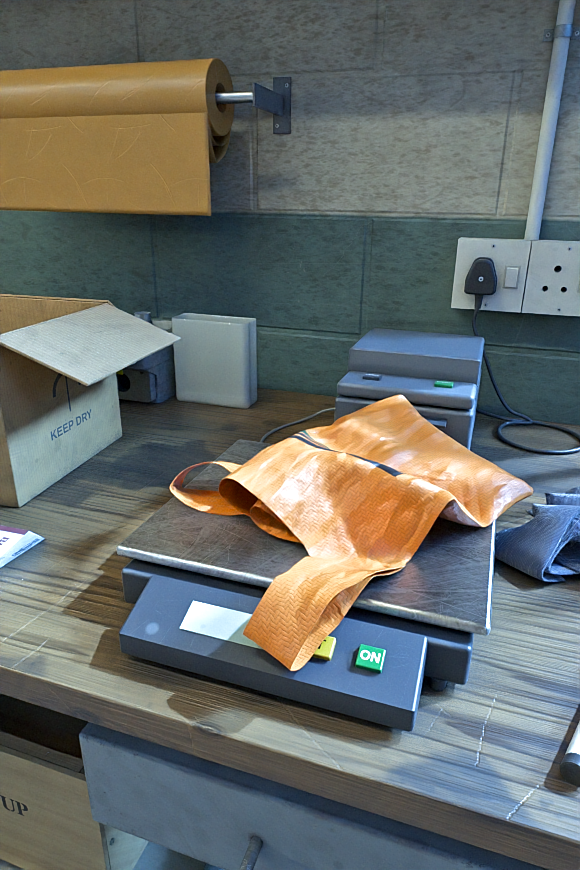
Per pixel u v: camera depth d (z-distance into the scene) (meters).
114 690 0.424
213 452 0.818
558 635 0.484
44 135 0.943
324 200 0.980
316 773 0.375
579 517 0.556
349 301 1.024
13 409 0.639
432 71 0.870
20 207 1.003
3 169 0.988
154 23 0.968
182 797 0.448
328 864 0.421
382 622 0.432
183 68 0.845
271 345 1.099
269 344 1.100
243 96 0.860
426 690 0.428
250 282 1.070
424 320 0.995
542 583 0.549
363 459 0.513
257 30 0.923
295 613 0.393
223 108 0.897
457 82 0.862
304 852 0.425
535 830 0.335
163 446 0.835
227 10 0.927
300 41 0.909
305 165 0.970
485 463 0.582
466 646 0.411
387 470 0.498
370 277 0.999
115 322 0.747
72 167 0.947
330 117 0.933
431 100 0.880
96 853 0.870
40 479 0.696
